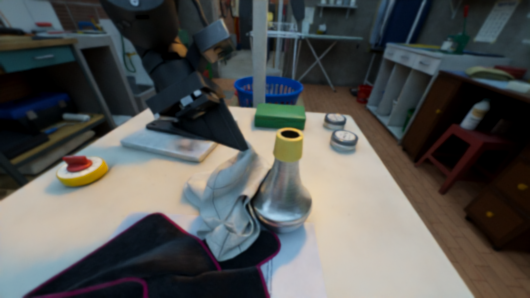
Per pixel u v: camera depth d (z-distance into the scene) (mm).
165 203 322
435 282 240
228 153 449
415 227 306
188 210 312
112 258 244
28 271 230
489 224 1100
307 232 289
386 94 2382
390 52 2282
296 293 223
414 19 2456
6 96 1371
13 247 252
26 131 1248
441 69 1582
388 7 2478
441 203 1379
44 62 1173
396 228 302
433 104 1570
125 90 1912
